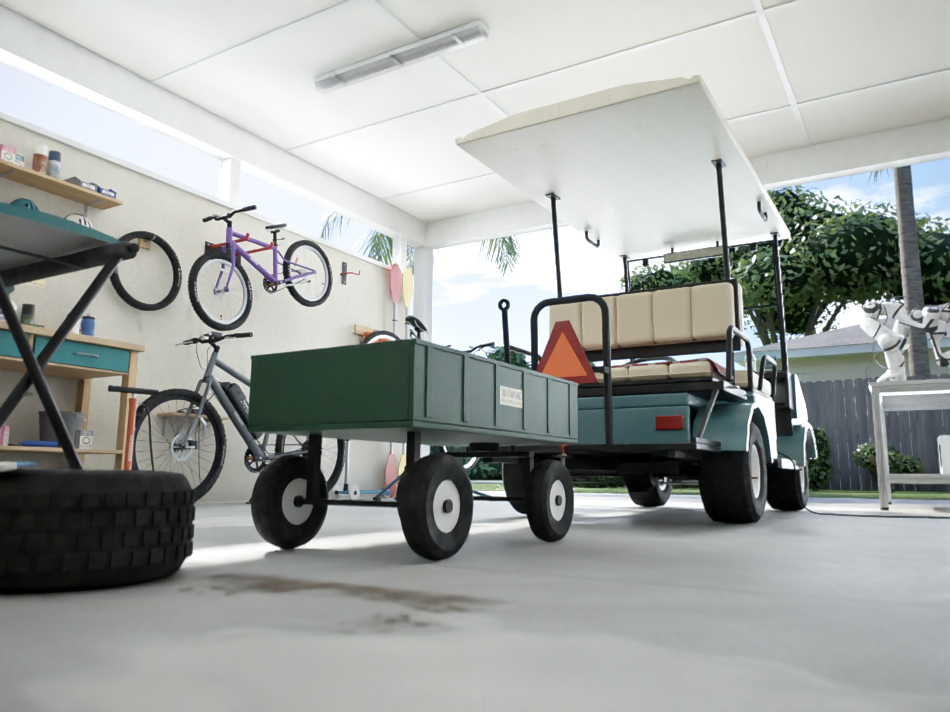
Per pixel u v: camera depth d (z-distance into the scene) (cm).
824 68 471.6
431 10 416.4
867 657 82.7
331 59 466.3
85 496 122.8
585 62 466.0
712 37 439.5
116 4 413.6
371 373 173.1
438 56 460.5
